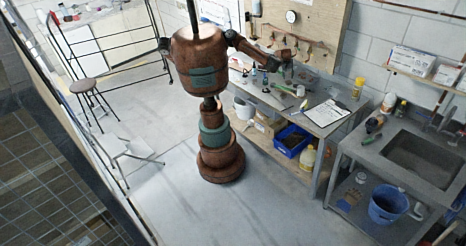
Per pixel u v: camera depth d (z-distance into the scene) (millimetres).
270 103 2214
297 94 2241
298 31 2211
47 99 769
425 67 1582
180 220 2462
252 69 2495
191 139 3238
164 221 2467
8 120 1075
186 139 3253
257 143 2852
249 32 2705
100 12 4287
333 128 1939
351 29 1990
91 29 4151
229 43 1906
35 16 4055
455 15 1435
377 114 2010
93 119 3685
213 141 2424
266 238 2273
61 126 575
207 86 1962
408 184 1551
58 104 1165
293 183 2657
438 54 1633
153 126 3473
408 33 1703
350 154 1794
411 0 1603
